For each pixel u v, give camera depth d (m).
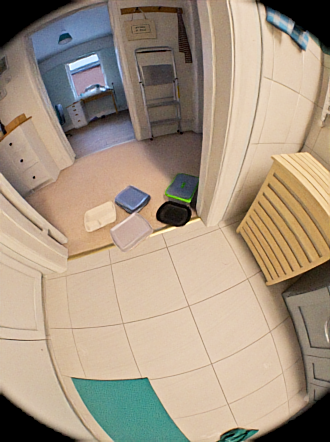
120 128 2.033
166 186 1.028
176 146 1.385
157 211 0.859
